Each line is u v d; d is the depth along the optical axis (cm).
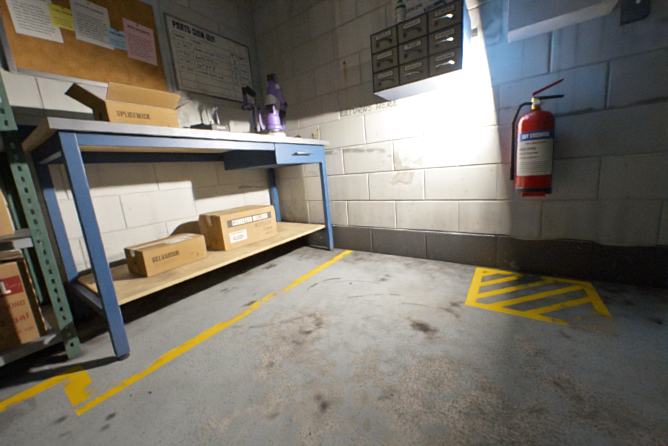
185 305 134.9
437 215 161.1
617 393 66.8
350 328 103.6
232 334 106.2
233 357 92.4
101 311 96.7
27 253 117.5
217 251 154.8
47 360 99.5
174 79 167.4
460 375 76.5
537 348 84.6
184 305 135.0
